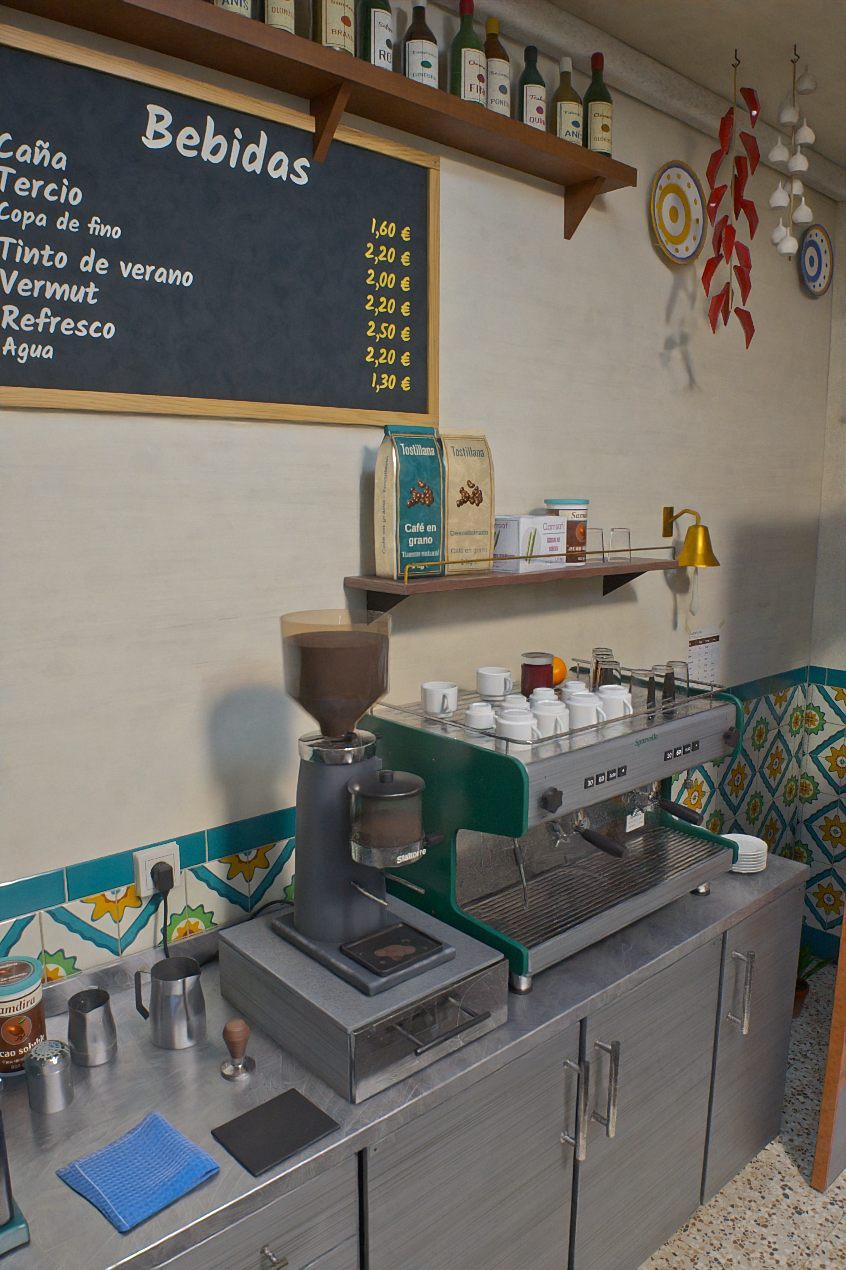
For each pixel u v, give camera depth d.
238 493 1.702
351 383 1.829
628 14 2.040
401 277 1.878
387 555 1.826
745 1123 2.189
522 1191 1.590
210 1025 1.552
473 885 1.776
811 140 2.181
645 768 1.789
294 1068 1.437
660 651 2.715
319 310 1.756
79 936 1.598
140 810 1.649
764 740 3.240
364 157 1.777
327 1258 1.286
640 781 1.783
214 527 1.678
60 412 1.463
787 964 2.219
